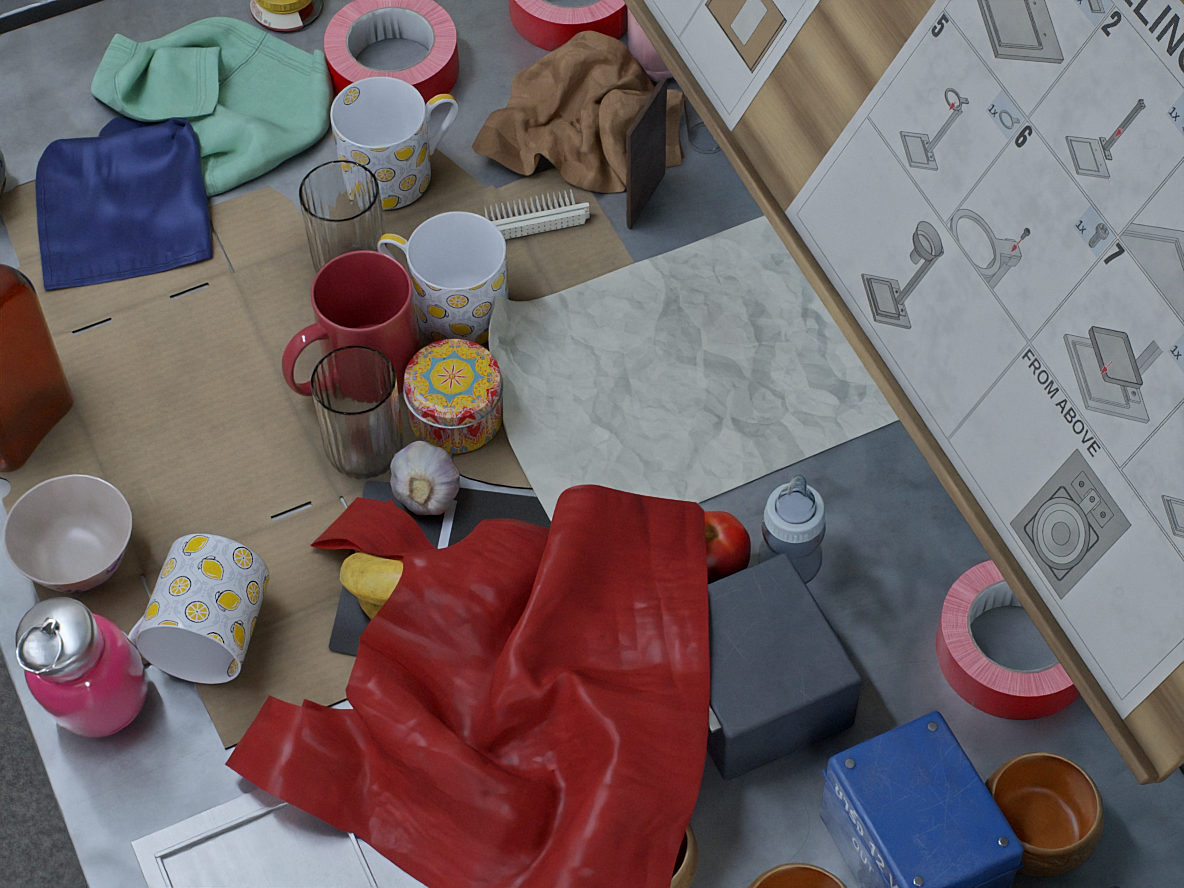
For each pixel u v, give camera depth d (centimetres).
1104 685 129.9
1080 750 165.1
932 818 151.9
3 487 178.6
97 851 161.4
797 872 156.1
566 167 194.7
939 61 139.0
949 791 153.0
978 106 136.6
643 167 189.1
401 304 182.6
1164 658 126.6
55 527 174.5
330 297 181.0
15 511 171.4
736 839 161.5
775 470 178.7
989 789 157.7
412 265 182.6
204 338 186.2
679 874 154.2
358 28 201.9
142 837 160.9
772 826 162.0
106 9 207.5
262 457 179.6
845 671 160.4
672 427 181.1
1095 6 129.6
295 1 203.3
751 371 184.1
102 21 206.6
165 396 183.0
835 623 171.2
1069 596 131.8
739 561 169.1
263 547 175.0
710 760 164.9
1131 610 128.3
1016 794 162.3
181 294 189.1
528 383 183.0
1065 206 131.5
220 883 158.9
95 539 174.5
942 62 138.8
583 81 198.2
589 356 184.7
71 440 180.7
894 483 178.1
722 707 158.9
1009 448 135.1
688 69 157.0
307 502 177.3
